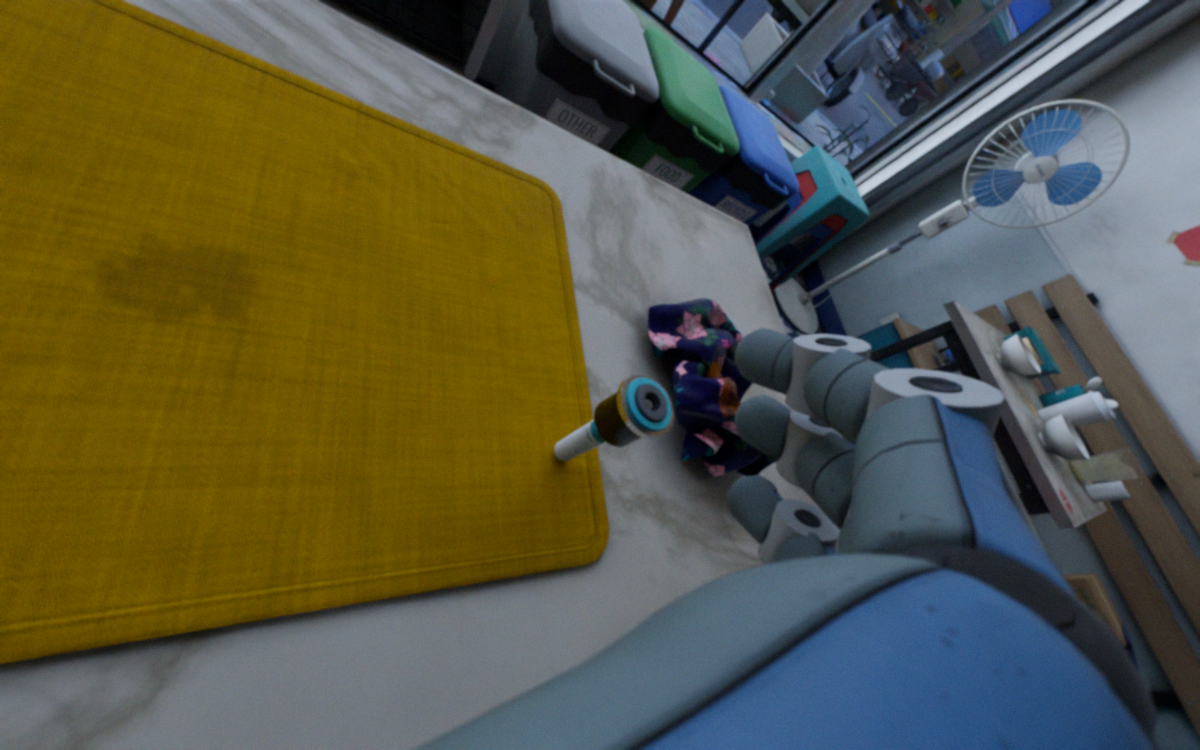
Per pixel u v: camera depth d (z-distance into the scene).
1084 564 1.620
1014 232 1.882
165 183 0.188
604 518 0.251
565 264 0.317
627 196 0.409
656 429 0.187
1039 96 1.677
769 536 0.178
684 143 1.233
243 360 0.179
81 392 0.148
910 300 2.177
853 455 0.146
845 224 1.790
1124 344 1.600
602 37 1.001
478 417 0.230
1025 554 0.057
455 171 0.290
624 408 0.183
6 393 0.139
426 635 0.181
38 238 0.157
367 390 0.203
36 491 0.134
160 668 0.137
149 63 0.203
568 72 1.007
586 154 0.396
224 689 0.143
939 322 2.068
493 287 0.270
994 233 1.937
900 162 2.041
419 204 0.262
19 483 0.133
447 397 0.224
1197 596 1.386
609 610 0.234
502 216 0.299
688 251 0.436
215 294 0.182
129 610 0.136
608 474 0.269
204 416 0.165
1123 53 1.638
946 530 0.060
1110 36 1.544
